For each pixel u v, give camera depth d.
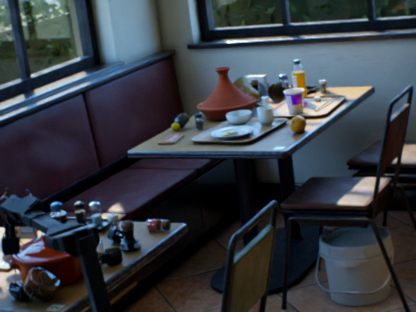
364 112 5.382
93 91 5.059
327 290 4.312
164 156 4.337
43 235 2.956
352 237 4.429
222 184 5.387
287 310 4.356
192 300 4.596
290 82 5.519
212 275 4.864
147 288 4.775
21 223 2.752
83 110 4.969
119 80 5.269
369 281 4.272
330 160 5.547
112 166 5.283
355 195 4.231
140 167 5.280
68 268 2.914
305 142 4.265
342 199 4.203
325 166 5.570
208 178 5.243
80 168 4.906
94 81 5.043
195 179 5.119
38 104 4.631
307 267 4.745
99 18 5.344
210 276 4.855
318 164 5.585
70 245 2.370
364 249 4.209
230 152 4.193
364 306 4.297
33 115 4.627
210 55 5.685
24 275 2.934
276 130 4.447
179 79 5.816
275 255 4.948
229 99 4.750
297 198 4.302
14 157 4.483
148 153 4.369
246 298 2.862
